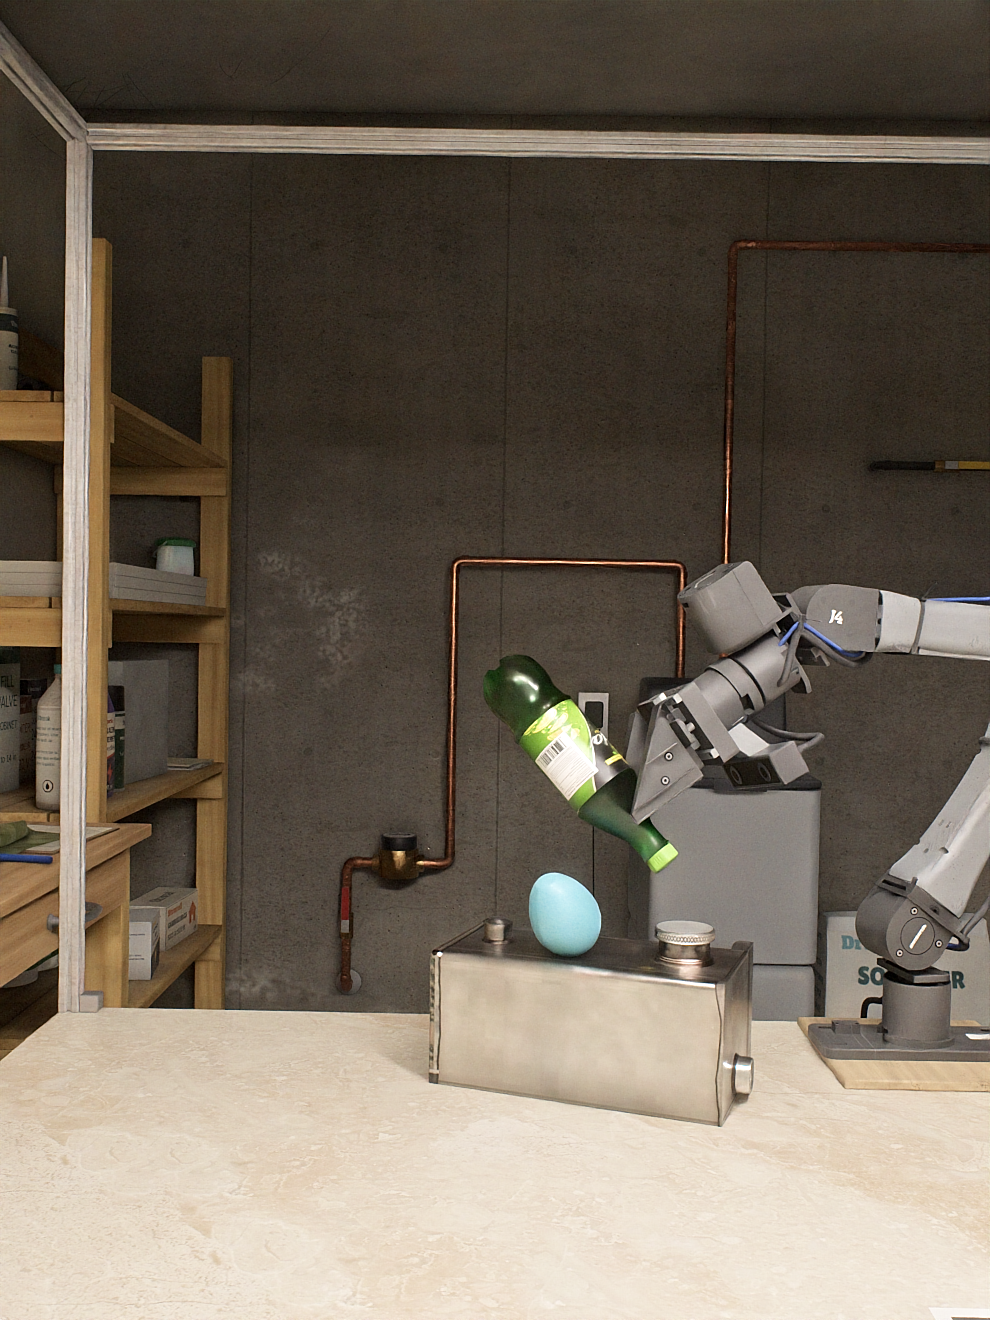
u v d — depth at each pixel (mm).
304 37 2610
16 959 1504
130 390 3004
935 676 3000
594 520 2999
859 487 2991
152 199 2992
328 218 2988
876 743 3005
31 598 2095
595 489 2998
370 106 2948
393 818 3023
